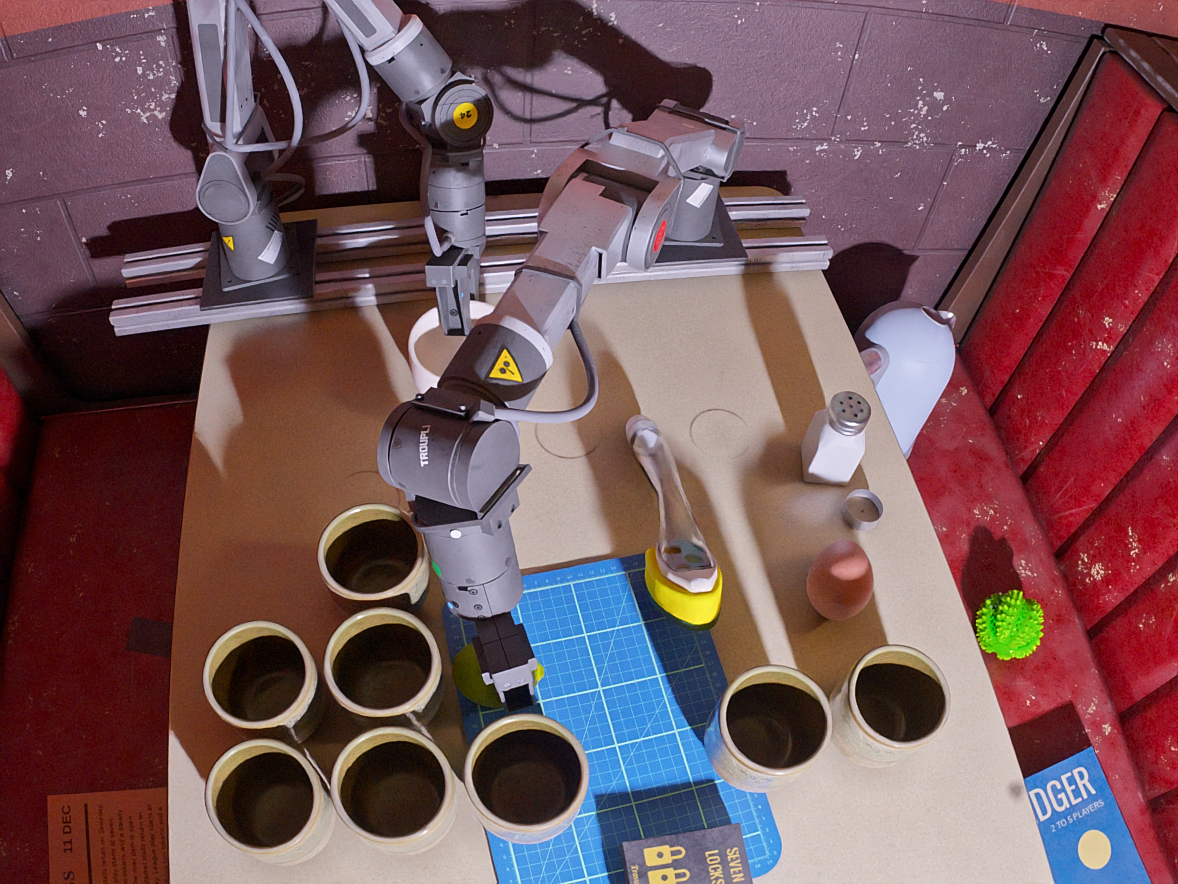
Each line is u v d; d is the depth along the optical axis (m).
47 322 1.096
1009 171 1.169
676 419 0.868
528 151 1.037
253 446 0.810
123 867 0.789
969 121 1.085
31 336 1.109
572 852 0.605
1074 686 1.021
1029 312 1.202
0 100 0.808
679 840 0.597
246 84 0.738
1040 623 1.079
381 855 0.593
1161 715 0.930
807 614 0.745
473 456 0.495
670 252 0.965
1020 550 1.150
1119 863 0.812
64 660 0.942
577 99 0.987
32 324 1.092
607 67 0.957
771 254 0.987
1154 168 0.892
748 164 1.104
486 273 0.932
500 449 0.520
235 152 0.755
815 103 1.037
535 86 0.963
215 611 0.702
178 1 0.781
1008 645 0.993
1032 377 1.209
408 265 0.932
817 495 0.824
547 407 0.865
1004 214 1.196
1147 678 0.967
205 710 0.647
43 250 0.996
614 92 0.986
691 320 0.953
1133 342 0.978
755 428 0.868
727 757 0.592
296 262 0.911
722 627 0.733
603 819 0.623
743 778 0.597
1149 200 0.910
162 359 1.206
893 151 1.116
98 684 0.931
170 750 0.622
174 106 0.884
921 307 1.084
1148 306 0.951
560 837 0.612
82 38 0.781
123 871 0.786
